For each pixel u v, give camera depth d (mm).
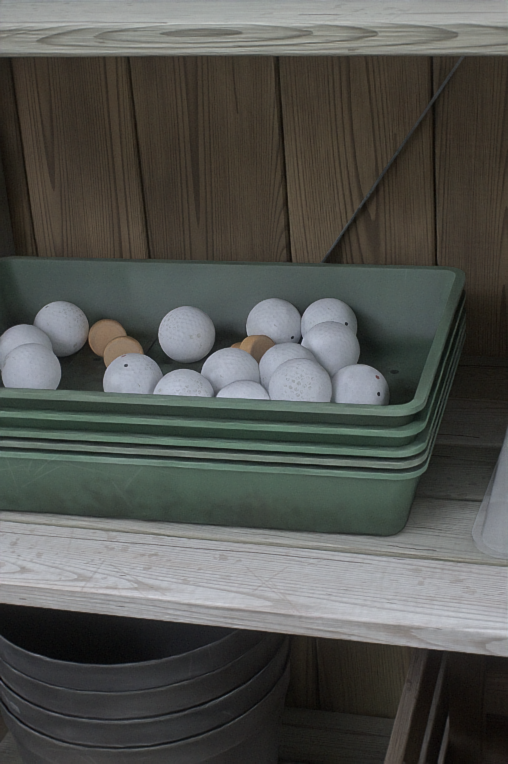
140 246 1304
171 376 1041
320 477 982
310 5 808
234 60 1208
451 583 952
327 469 971
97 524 1048
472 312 1246
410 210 1222
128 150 1268
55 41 816
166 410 988
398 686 1431
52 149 1287
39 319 1166
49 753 1149
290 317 1142
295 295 1176
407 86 1179
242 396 1015
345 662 1436
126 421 990
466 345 1260
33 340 1127
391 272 1153
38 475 1038
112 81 1245
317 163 1227
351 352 1092
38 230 1324
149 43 802
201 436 989
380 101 1190
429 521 1021
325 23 772
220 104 1228
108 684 1098
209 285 1191
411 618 921
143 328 1213
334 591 953
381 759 1384
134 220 1294
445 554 983
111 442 1008
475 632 906
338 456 969
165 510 1032
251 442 977
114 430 1005
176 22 795
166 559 1001
